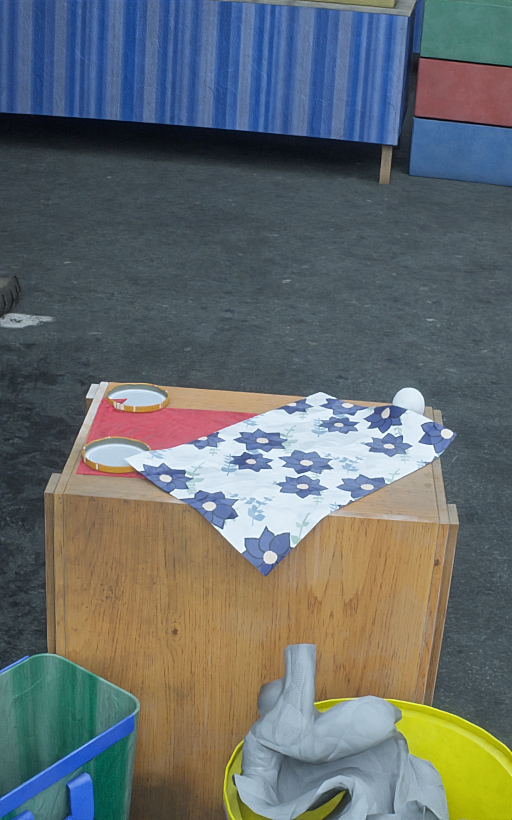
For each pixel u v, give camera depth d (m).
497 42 5.485
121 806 1.538
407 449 1.707
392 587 1.572
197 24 5.393
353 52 5.337
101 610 1.609
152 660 1.634
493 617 2.506
